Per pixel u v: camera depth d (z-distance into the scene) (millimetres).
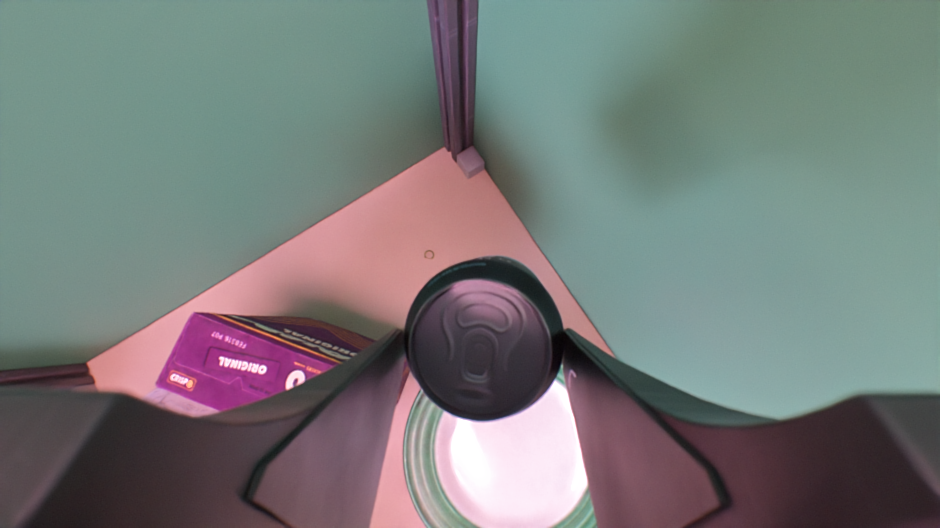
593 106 251
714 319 266
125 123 258
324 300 529
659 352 380
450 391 133
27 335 391
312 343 373
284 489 65
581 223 371
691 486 62
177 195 343
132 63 228
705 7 151
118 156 276
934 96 108
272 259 538
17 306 347
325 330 452
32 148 237
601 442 105
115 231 338
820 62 128
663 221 254
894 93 116
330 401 83
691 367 337
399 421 504
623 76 212
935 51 103
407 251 542
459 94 406
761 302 216
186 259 438
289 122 345
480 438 494
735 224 201
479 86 403
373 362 111
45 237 300
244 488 56
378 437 119
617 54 206
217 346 312
